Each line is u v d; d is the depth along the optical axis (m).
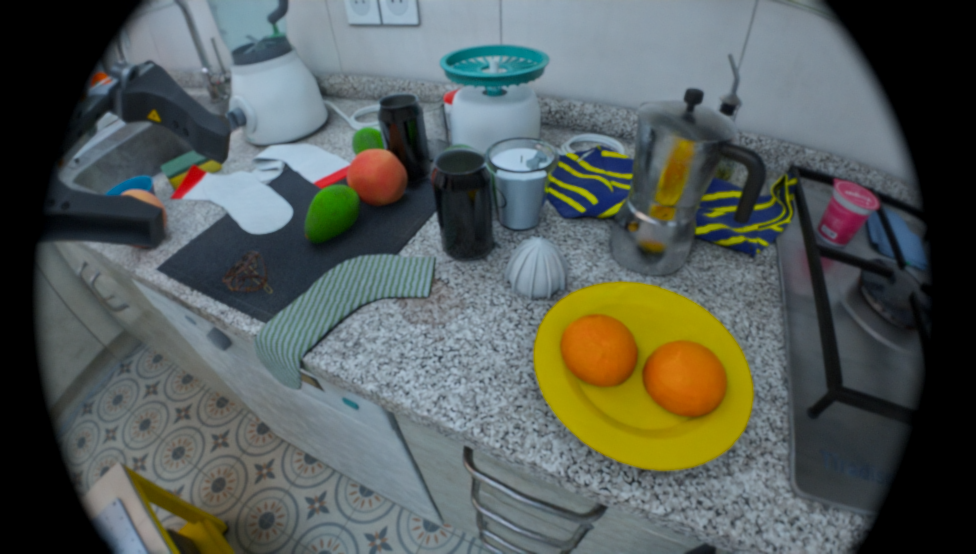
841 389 0.283
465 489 0.622
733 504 0.278
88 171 0.779
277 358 0.398
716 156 0.342
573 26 0.610
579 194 0.550
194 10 0.892
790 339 0.372
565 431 0.327
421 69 0.778
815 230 0.489
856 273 0.426
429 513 0.904
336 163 0.651
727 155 0.336
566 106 0.692
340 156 0.679
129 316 1.084
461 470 0.555
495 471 0.493
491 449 0.330
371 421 0.540
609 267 0.461
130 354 1.513
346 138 0.729
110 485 0.689
